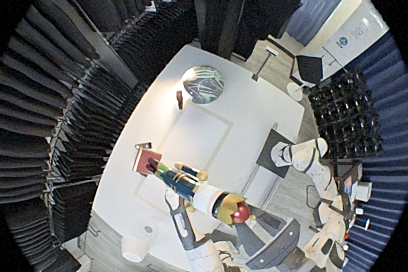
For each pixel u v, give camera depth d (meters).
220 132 0.902
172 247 0.768
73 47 0.314
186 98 0.943
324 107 1.502
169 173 0.296
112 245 1.401
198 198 0.217
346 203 0.239
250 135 0.897
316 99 1.681
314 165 0.437
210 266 0.254
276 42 1.843
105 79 0.826
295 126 0.903
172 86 0.960
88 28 0.551
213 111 0.925
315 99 1.654
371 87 0.536
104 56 0.939
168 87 0.959
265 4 0.553
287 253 0.121
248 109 0.926
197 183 0.248
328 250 0.075
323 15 0.661
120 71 1.290
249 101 0.935
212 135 0.900
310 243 0.127
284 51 1.893
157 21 0.908
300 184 1.557
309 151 0.466
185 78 0.724
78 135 0.772
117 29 0.528
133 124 0.919
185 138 0.899
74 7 0.242
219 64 0.988
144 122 0.920
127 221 0.801
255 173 0.830
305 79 1.378
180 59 1.001
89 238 1.387
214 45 1.192
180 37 1.303
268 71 1.836
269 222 0.179
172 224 0.804
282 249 0.130
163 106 0.936
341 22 0.396
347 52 0.623
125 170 0.867
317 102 1.632
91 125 0.900
